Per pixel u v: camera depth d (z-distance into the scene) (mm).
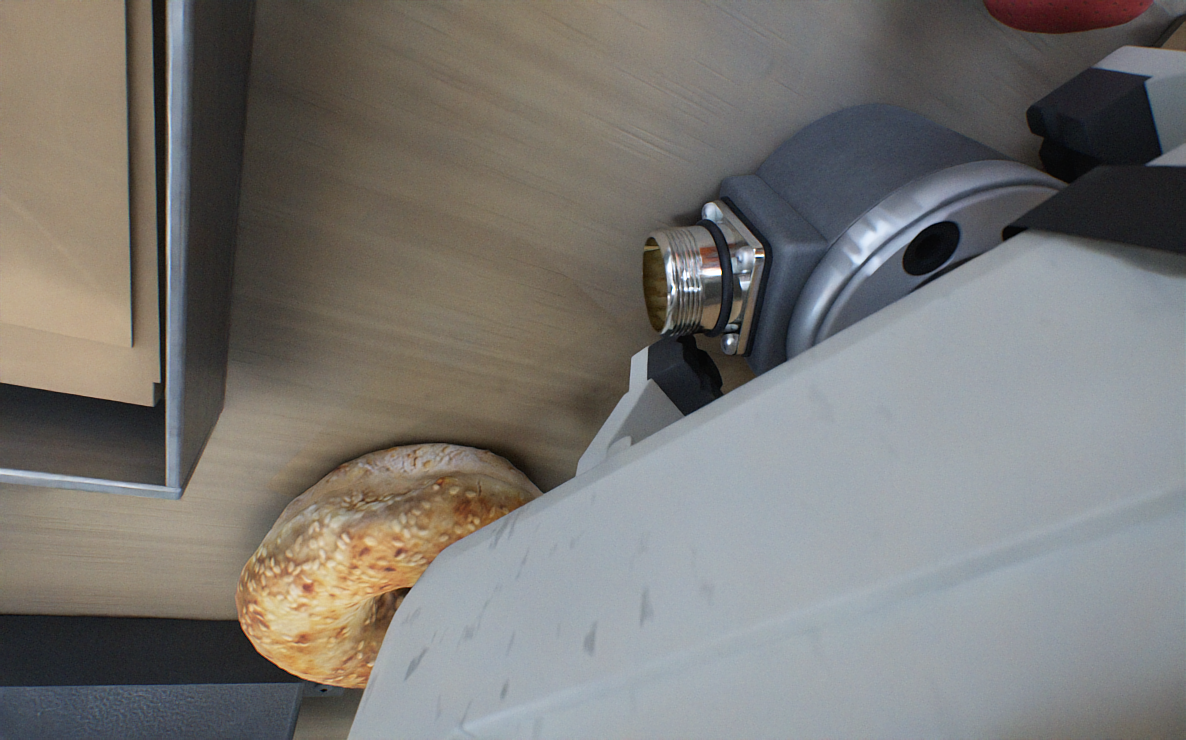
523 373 151
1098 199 58
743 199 114
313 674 163
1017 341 54
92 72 79
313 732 271
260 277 119
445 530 141
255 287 121
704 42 107
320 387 141
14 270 95
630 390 120
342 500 143
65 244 93
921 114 125
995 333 56
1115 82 85
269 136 103
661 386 119
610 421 115
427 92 103
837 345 71
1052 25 99
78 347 107
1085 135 86
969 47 117
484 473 153
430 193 115
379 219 116
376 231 118
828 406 64
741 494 64
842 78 116
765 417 70
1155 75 81
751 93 115
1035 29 102
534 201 120
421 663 84
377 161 109
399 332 135
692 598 59
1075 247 57
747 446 69
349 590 143
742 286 109
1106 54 124
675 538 66
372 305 129
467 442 164
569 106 109
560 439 171
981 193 88
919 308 66
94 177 88
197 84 73
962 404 53
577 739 59
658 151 119
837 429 61
